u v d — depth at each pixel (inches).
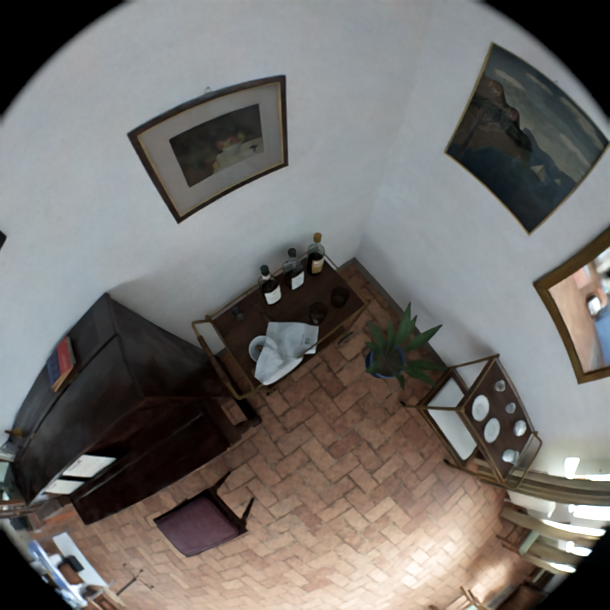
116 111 7.47
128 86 6.25
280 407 62.59
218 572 41.51
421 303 57.83
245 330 41.06
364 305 41.42
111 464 22.21
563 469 22.63
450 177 28.54
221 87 11.58
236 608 33.53
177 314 35.98
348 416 62.05
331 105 19.46
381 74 16.52
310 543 48.41
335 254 61.50
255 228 32.55
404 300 64.07
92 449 18.08
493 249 29.69
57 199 8.81
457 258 38.67
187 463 29.91
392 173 38.70
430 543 45.79
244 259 37.25
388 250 56.77
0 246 4.87
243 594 37.78
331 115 21.02
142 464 28.92
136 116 9.21
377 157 34.13
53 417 15.07
